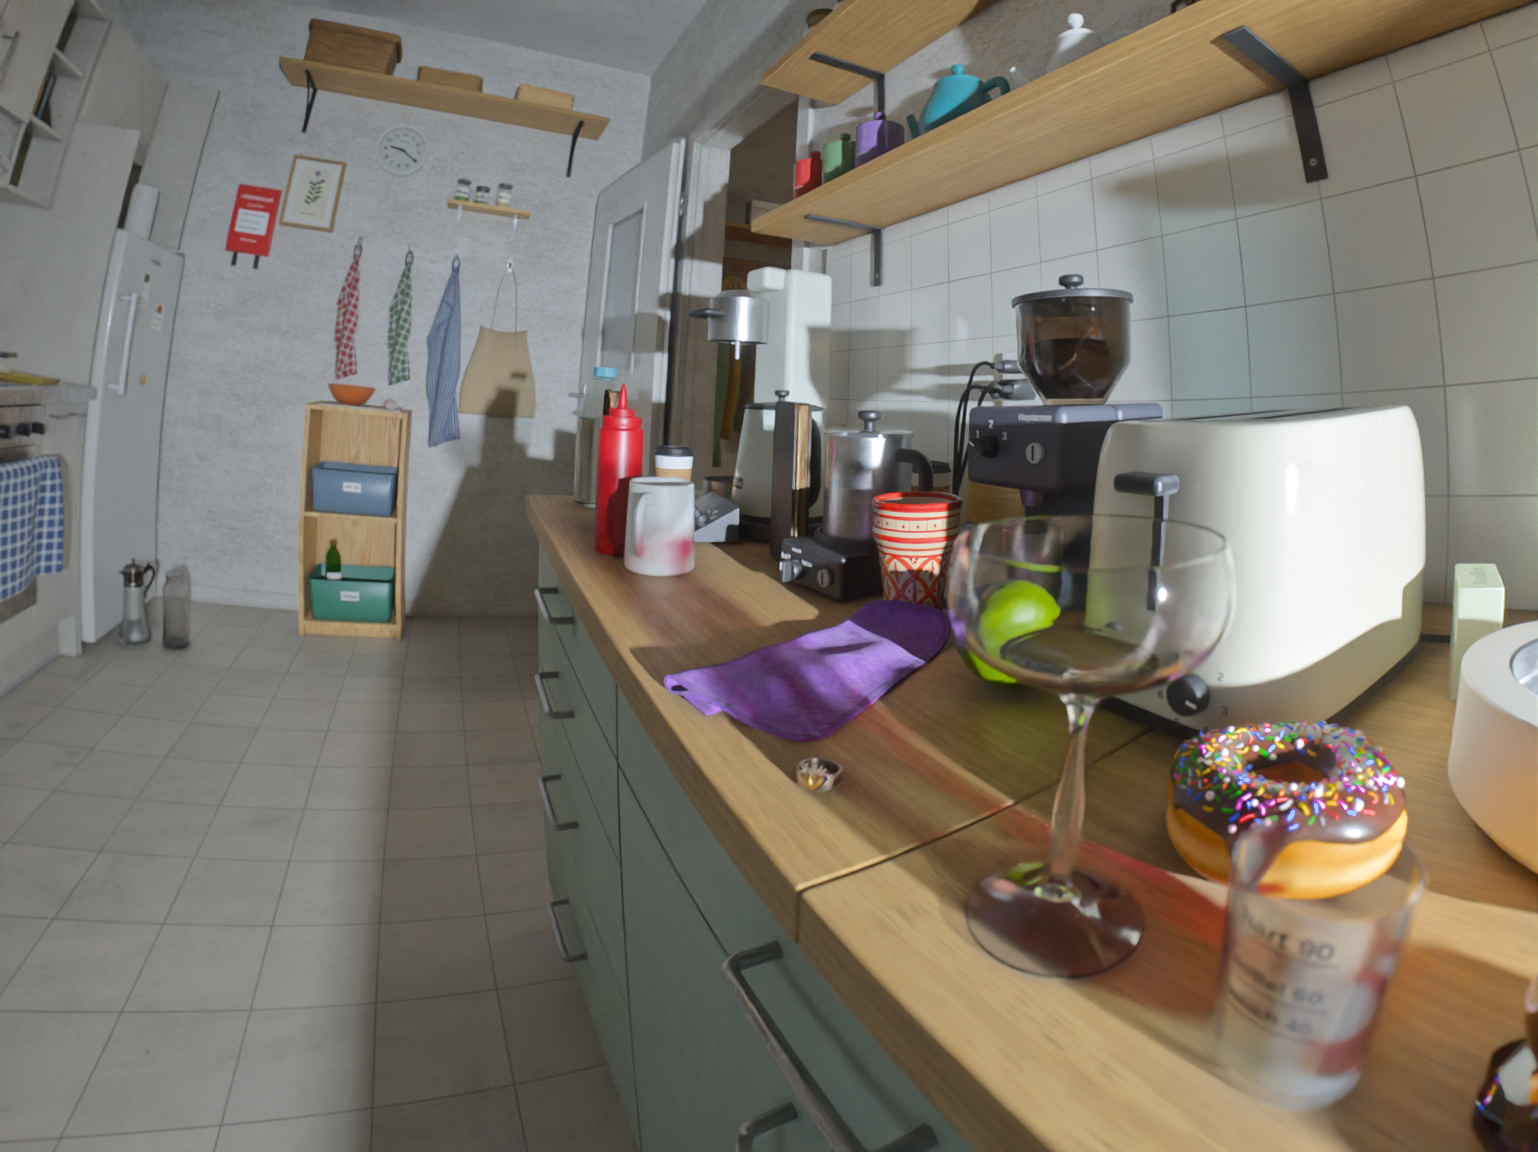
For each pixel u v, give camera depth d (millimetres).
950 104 905
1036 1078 97
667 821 378
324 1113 342
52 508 1066
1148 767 262
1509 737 137
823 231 1309
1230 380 628
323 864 810
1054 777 265
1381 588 288
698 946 308
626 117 3228
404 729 1415
